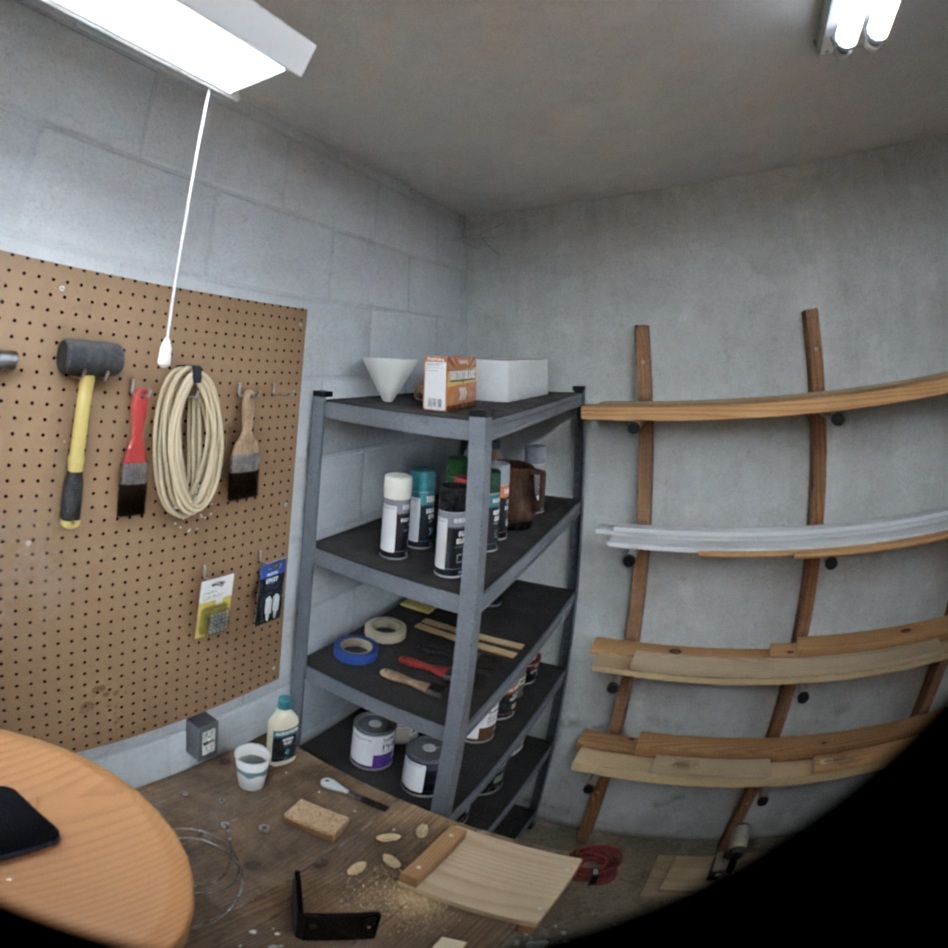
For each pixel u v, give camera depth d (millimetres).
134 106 962
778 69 862
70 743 488
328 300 1302
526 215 1894
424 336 1634
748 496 1072
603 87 1017
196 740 639
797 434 1051
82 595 630
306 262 1260
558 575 1320
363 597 1145
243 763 600
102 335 796
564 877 265
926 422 791
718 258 1393
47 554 615
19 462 633
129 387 810
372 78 1068
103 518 705
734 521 1066
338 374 1267
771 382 1160
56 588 604
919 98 850
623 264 1594
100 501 711
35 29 823
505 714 903
